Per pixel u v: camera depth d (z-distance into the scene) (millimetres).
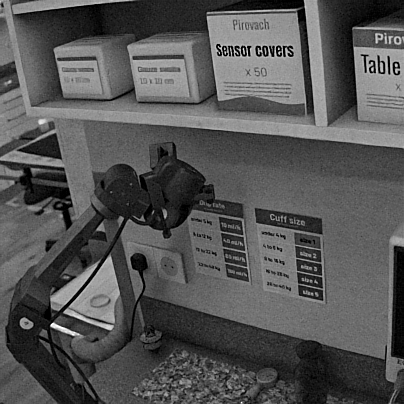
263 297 1362
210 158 1279
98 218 949
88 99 1132
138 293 1611
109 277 2095
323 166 1134
